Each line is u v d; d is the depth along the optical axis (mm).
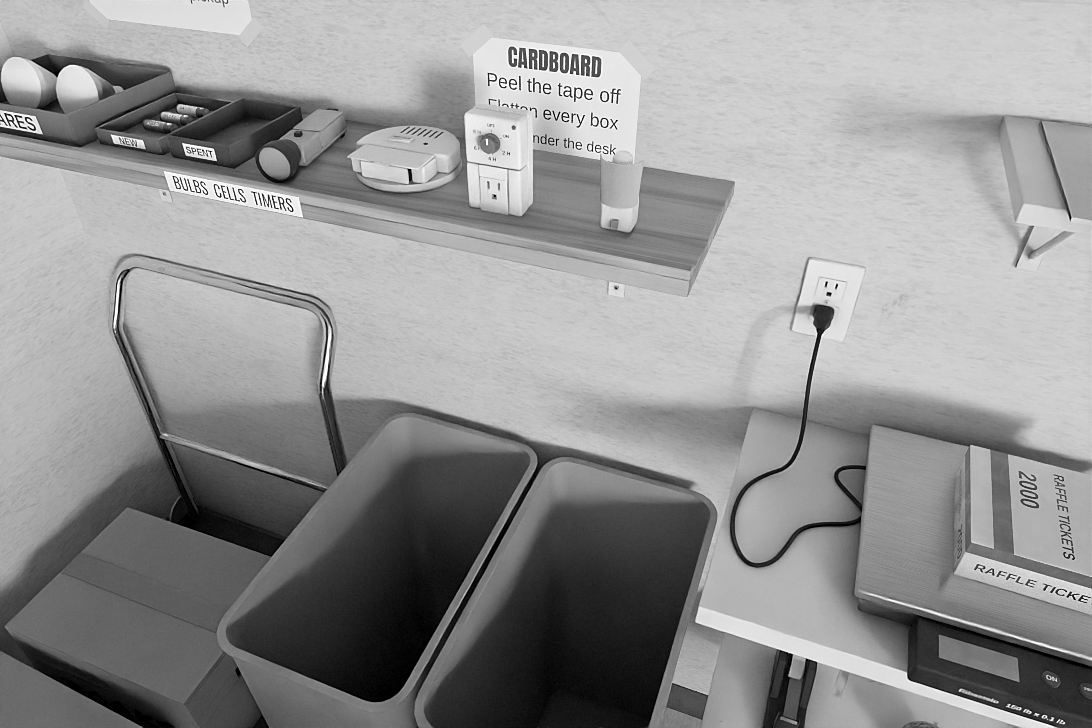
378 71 1037
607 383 1213
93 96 1060
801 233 950
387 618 1545
